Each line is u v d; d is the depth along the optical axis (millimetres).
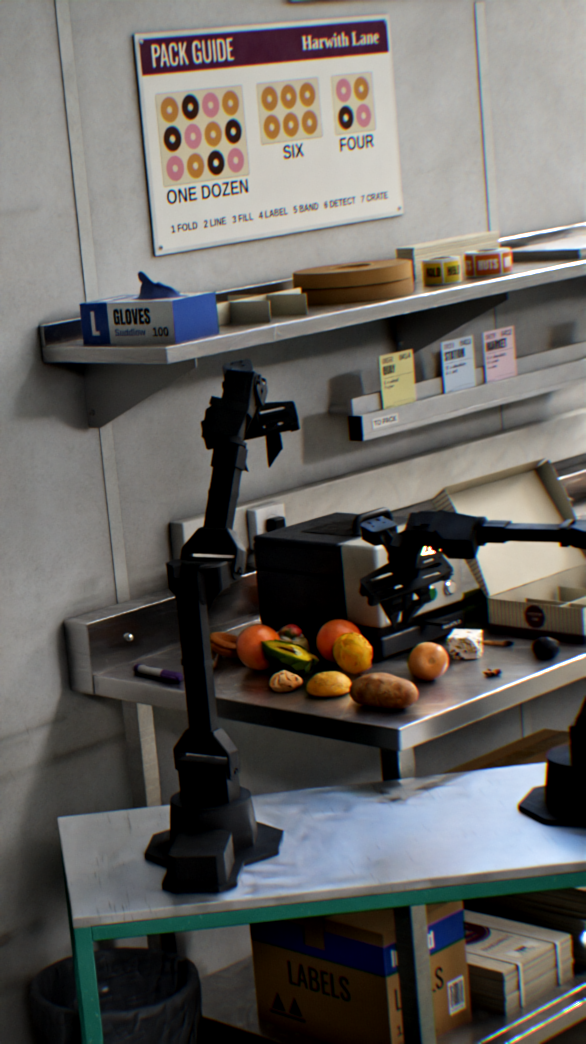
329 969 3826
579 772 3222
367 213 4506
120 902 3101
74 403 4028
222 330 3886
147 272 4122
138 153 4083
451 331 4486
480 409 4574
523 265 4524
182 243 4167
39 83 3912
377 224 4539
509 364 4653
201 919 3067
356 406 4349
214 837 3171
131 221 4085
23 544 3974
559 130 4917
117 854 3306
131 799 4204
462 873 3064
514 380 4642
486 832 3220
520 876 3063
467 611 4115
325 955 3826
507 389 4629
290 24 4313
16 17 3866
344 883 3077
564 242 4720
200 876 3104
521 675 3688
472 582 4416
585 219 5007
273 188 4318
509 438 4822
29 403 3956
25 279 3927
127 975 4005
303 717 3617
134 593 4166
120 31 4029
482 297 4407
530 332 4907
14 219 3899
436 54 4619
